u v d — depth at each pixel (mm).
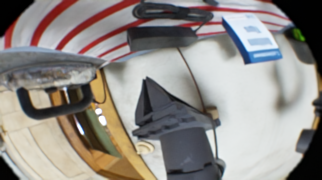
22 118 439
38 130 569
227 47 235
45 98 718
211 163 68
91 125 1365
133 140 429
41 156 443
